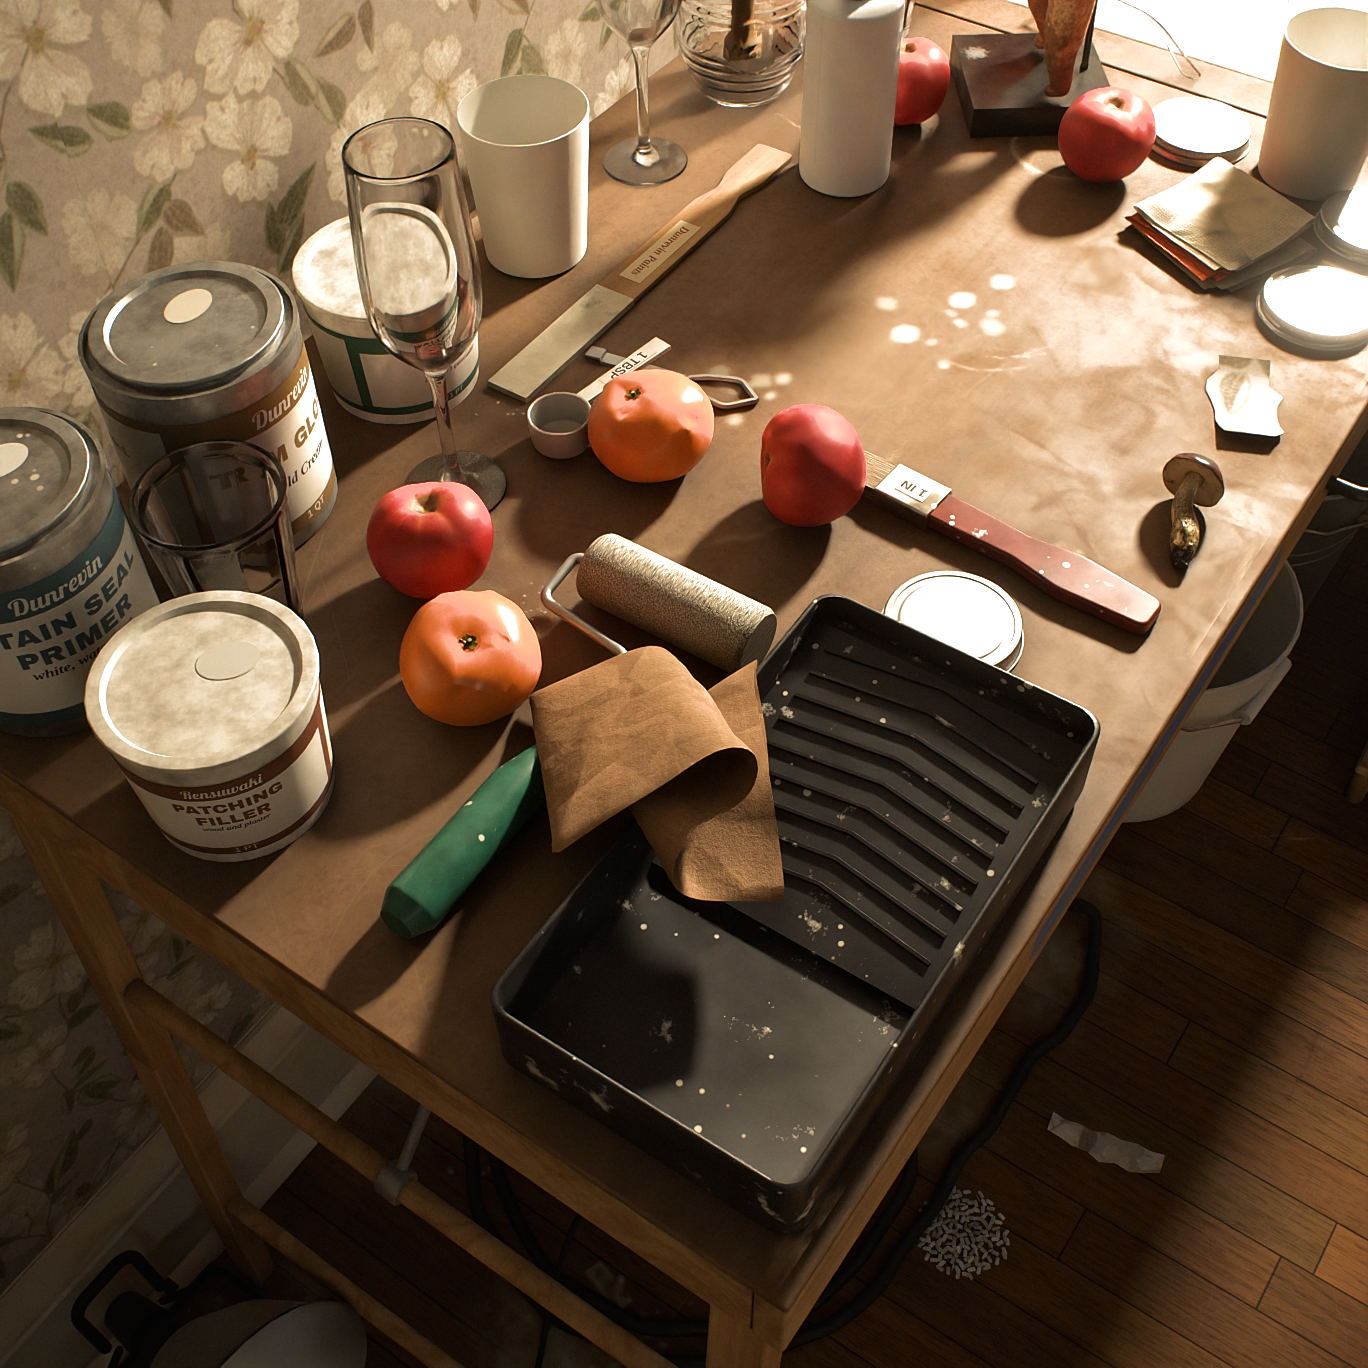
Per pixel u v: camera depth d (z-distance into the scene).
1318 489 0.911
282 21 0.905
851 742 0.752
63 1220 1.262
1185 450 0.913
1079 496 0.891
